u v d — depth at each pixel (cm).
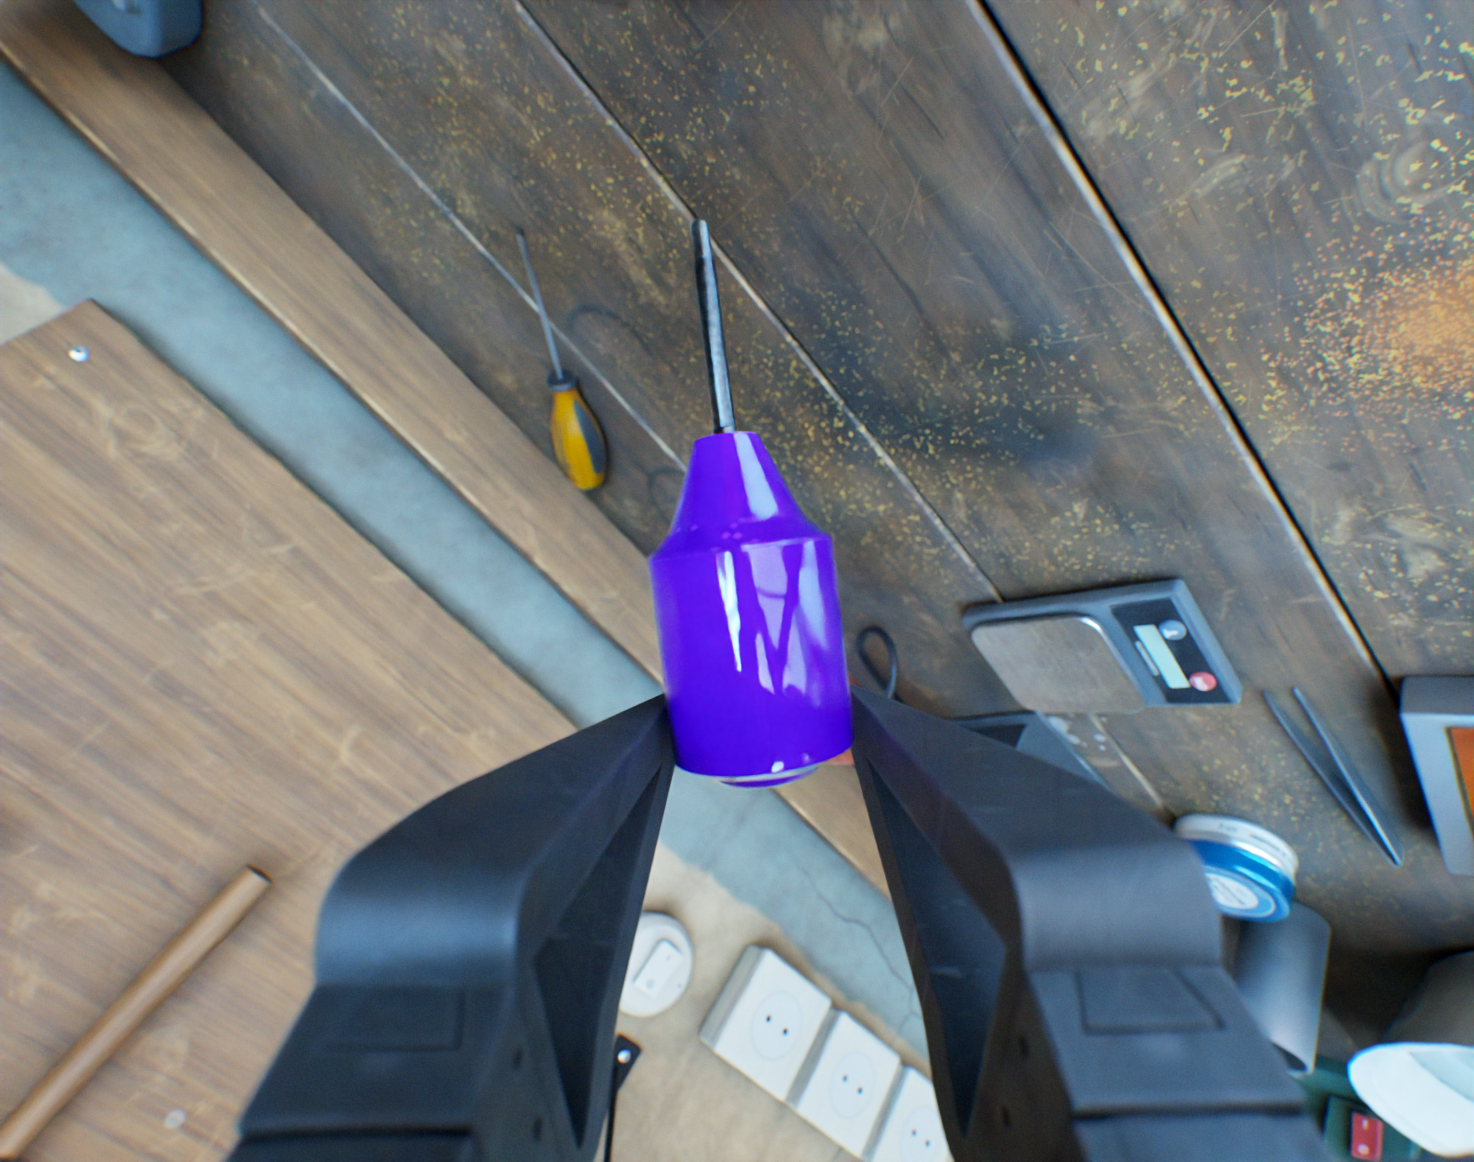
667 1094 55.4
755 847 63.5
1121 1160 5.4
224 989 40.8
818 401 37.0
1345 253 21.1
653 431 46.6
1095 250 24.8
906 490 38.2
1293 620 31.2
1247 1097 5.7
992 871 7.3
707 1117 56.9
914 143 25.5
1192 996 6.5
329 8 35.3
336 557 47.7
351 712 46.6
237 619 44.1
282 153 46.2
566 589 55.5
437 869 7.0
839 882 67.8
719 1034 55.5
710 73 27.6
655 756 12.2
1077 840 7.3
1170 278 24.2
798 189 29.1
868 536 42.7
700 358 39.4
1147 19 19.8
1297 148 20.0
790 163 28.5
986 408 31.9
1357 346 22.7
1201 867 6.9
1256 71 19.4
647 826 11.8
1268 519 28.5
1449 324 21.0
